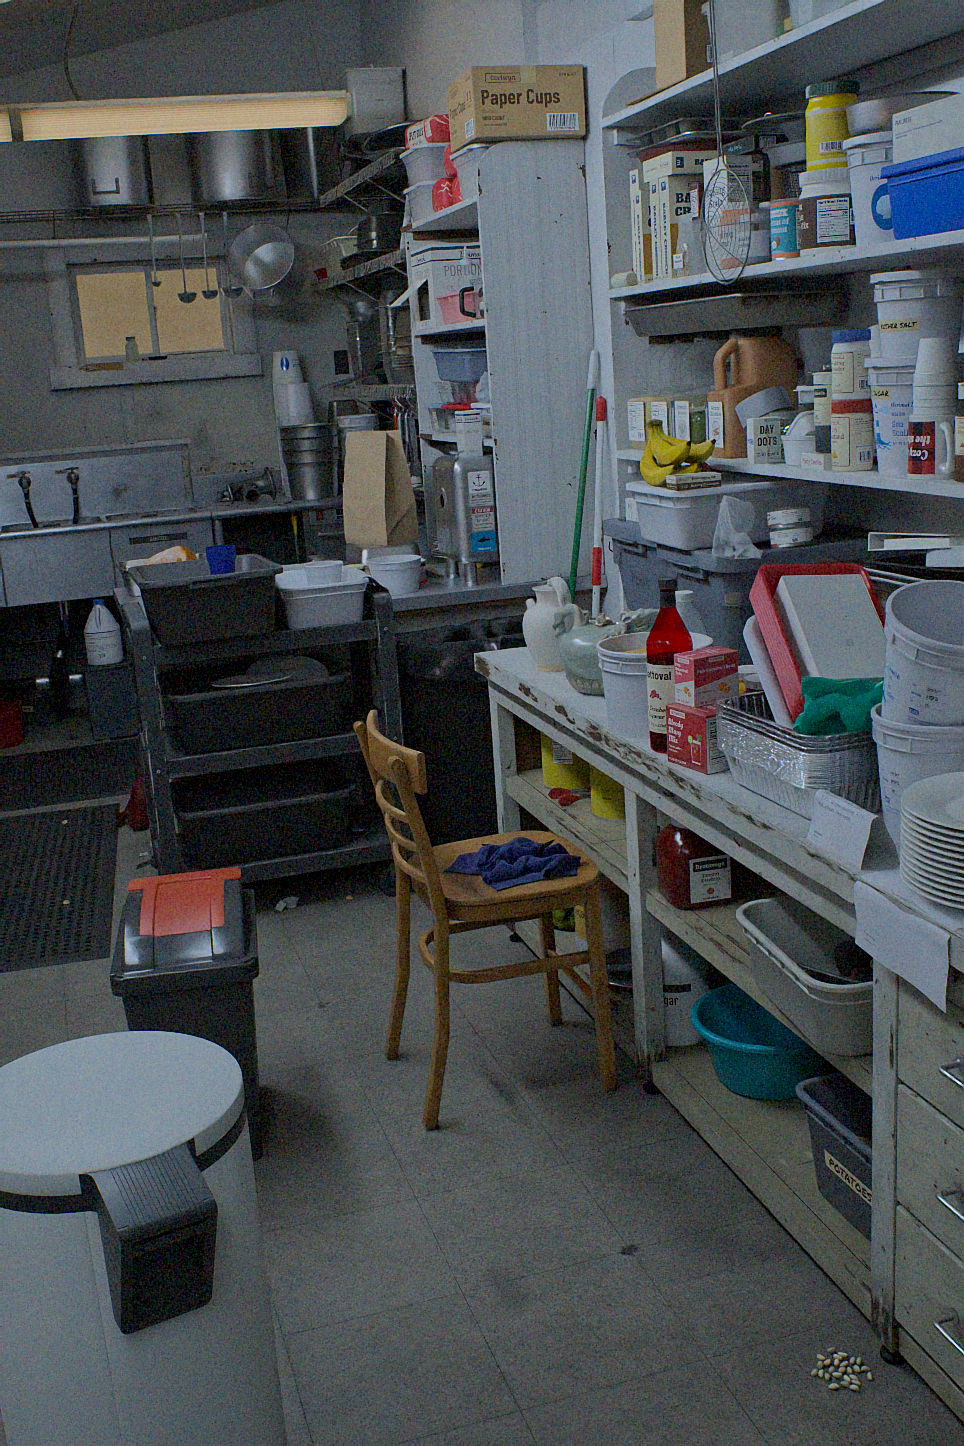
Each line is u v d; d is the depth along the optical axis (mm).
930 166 2249
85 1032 3466
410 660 4196
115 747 6155
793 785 2221
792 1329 2245
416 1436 2074
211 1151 1636
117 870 4615
